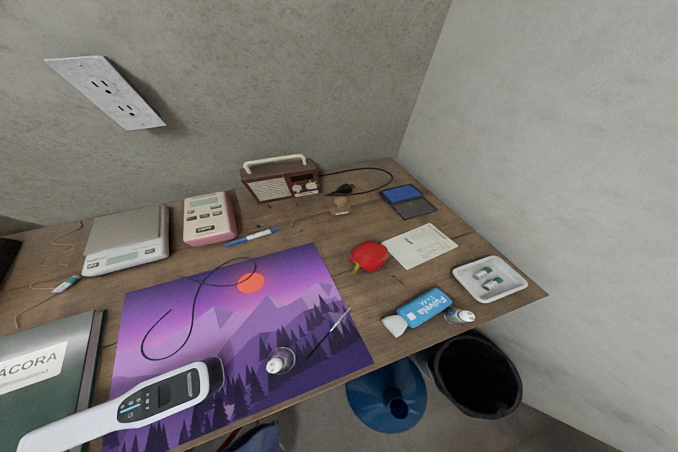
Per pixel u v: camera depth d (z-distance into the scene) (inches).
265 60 14.17
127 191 20.12
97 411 10.00
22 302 15.49
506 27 12.51
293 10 12.39
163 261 17.68
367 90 18.56
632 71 9.31
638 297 12.48
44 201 18.32
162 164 18.72
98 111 13.79
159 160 18.28
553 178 13.70
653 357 13.09
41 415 10.98
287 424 30.94
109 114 12.93
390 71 17.66
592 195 12.33
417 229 19.83
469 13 13.89
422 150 23.74
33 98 12.25
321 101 18.12
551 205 14.49
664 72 8.64
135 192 20.52
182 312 14.97
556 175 13.48
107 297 15.73
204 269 17.21
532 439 29.98
